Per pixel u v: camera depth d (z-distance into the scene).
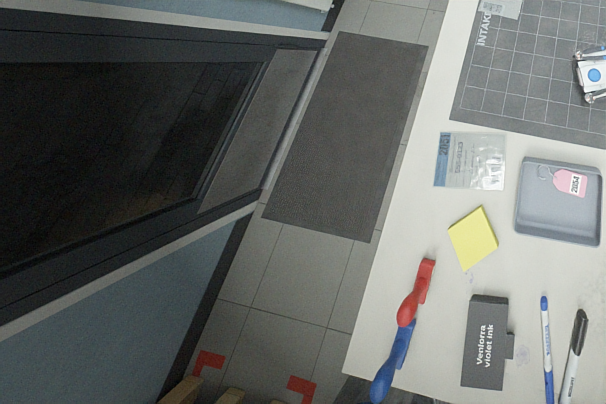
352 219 1.165
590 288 0.378
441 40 0.505
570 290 0.378
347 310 1.068
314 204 1.188
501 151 0.438
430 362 0.357
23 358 0.666
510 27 0.506
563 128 0.445
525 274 0.385
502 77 0.475
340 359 1.020
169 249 0.917
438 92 0.473
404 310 0.326
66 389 0.741
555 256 0.391
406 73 1.369
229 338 1.049
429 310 0.375
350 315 1.062
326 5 1.317
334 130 1.287
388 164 1.233
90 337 0.770
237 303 1.085
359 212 1.173
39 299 0.676
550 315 0.370
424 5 1.498
